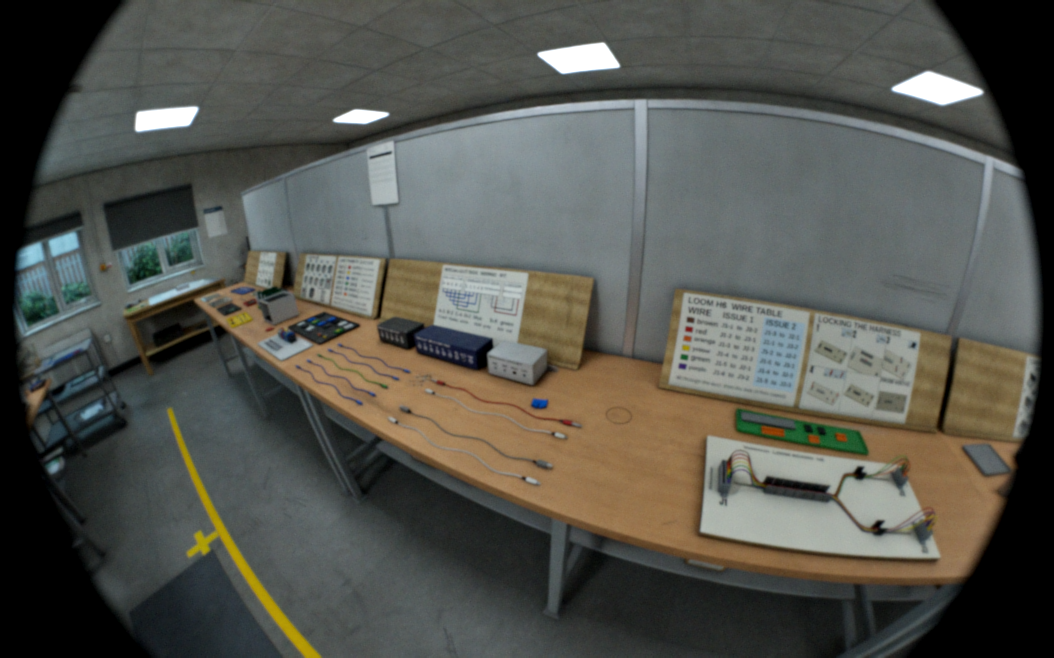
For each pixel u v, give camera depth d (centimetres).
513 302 123.6
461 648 83.0
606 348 121.9
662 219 96.3
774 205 78.3
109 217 200.8
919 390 59.7
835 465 56.4
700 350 94.4
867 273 69.2
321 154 474.8
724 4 115.0
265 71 159.4
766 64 177.0
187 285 286.2
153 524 95.0
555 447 77.6
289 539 116.4
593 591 104.9
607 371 109.4
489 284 128.7
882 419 65.4
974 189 40.4
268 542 111.7
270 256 228.1
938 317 58.1
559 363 113.2
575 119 96.5
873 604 62.5
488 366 108.2
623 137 92.1
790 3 94.2
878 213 62.1
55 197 129.3
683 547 49.0
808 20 102.5
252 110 225.6
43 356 128.7
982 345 47.2
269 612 80.1
